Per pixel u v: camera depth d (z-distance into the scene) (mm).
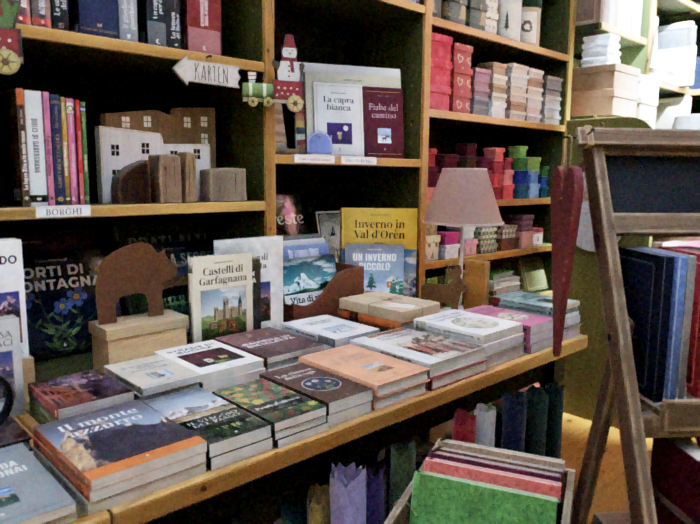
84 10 1283
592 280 2657
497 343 1439
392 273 1915
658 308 947
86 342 1501
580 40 2796
